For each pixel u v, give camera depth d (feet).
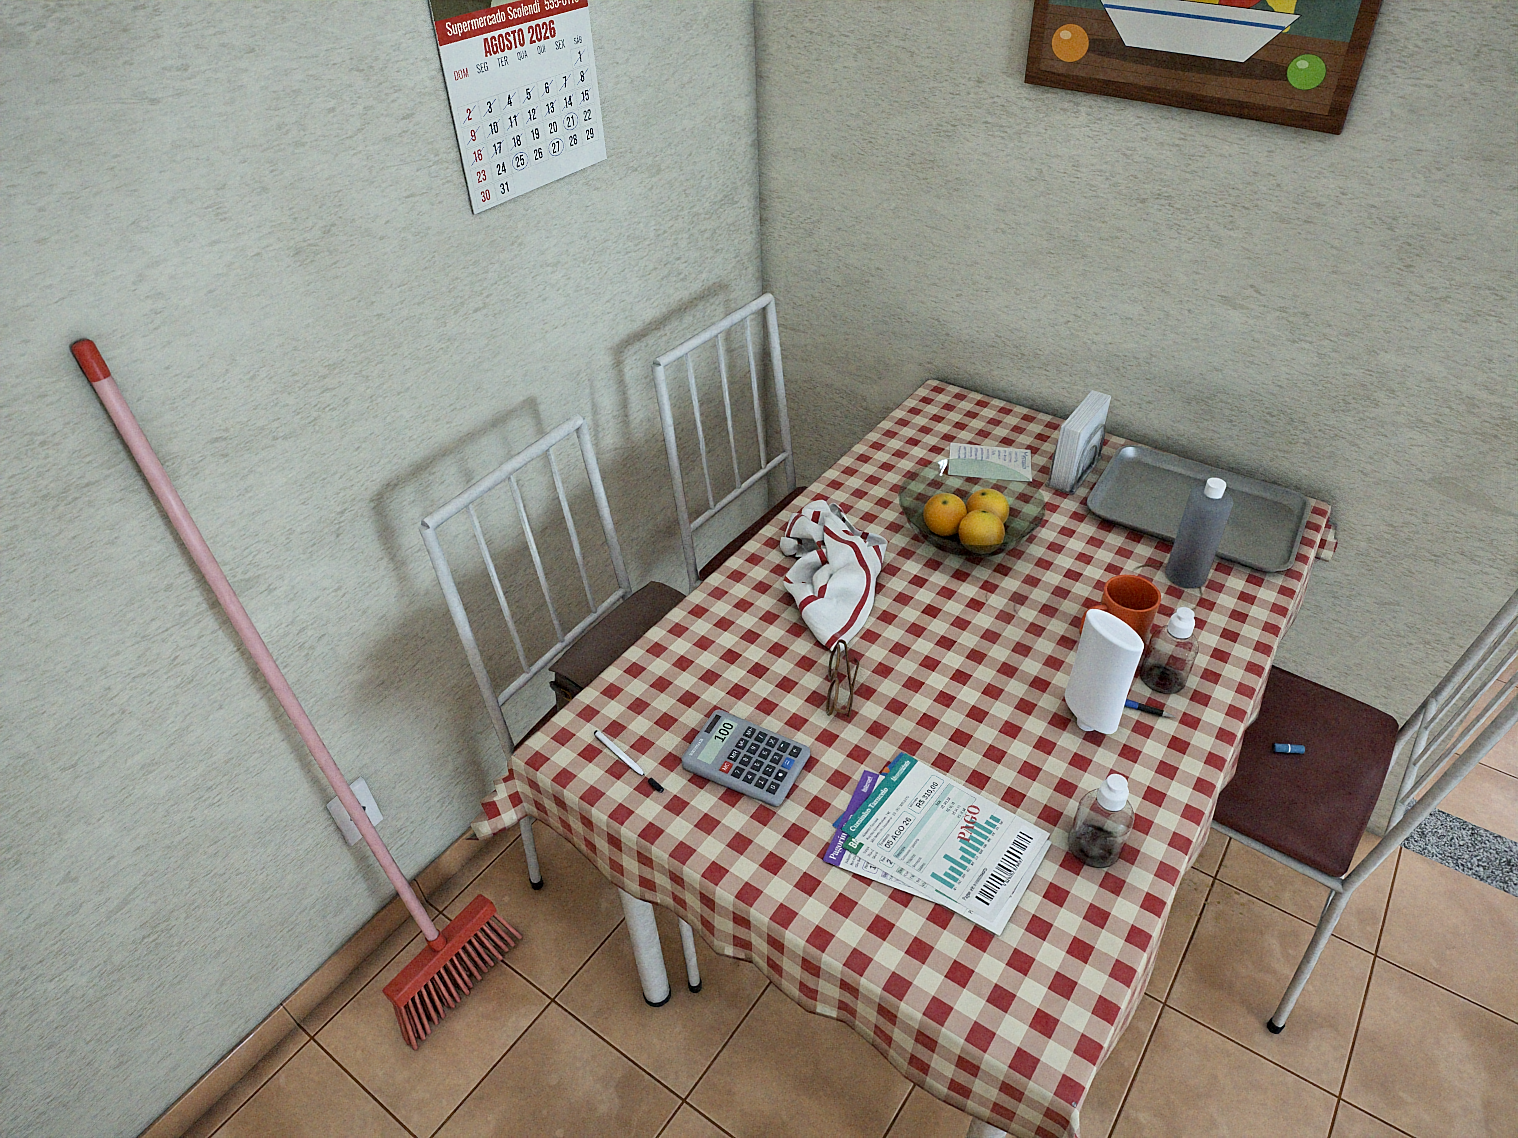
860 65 5.736
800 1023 5.782
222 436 4.116
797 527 5.091
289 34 3.710
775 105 6.229
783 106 6.199
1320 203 4.718
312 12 3.751
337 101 3.982
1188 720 4.280
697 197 6.169
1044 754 4.161
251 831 5.029
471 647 5.044
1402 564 5.484
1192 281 5.313
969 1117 5.342
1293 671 6.316
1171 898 3.646
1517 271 4.371
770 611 4.889
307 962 5.739
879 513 5.481
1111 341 5.797
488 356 5.217
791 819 3.945
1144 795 3.983
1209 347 5.464
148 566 4.044
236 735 4.736
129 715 4.211
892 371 6.894
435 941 5.636
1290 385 5.310
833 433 7.567
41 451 3.523
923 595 4.952
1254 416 5.531
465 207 4.729
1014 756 4.158
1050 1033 3.251
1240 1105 5.326
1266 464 5.647
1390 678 5.923
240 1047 5.471
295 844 5.324
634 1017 5.832
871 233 6.356
